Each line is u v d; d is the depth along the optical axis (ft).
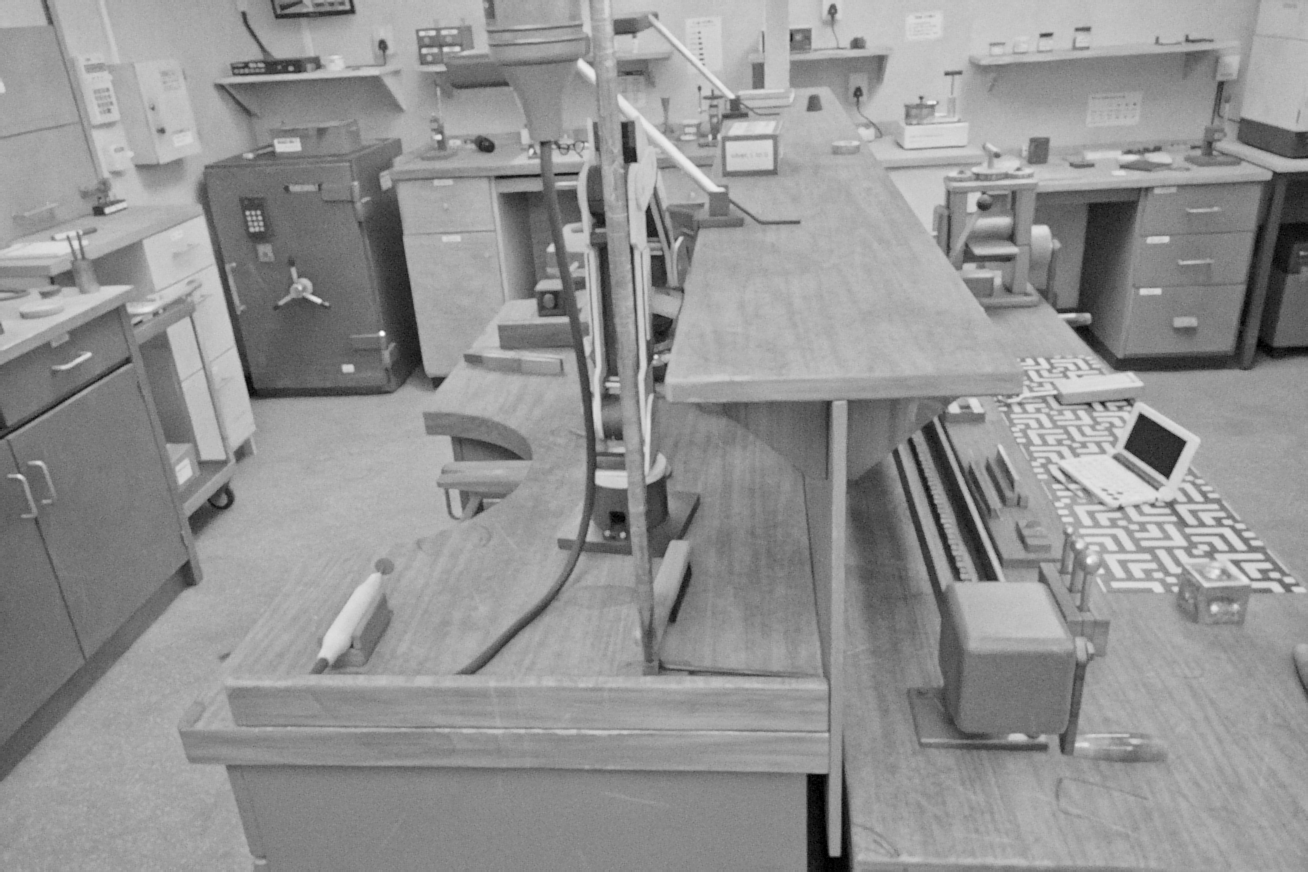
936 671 3.823
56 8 10.993
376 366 14.180
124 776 7.487
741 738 2.902
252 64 13.936
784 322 2.821
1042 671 2.908
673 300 4.507
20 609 7.594
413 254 13.595
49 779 7.515
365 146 14.104
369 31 14.441
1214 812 3.126
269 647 3.436
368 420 13.625
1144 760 3.168
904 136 12.910
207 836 6.884
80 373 8.294
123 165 11.867
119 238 10.068
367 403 14.215
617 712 2.905
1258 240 13.808
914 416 2.635
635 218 3.586
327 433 13.294
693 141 13.826
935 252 3.415
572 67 2.700
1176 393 12.746
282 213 13.404
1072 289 15.006
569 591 3.636
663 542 3.814
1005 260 7.915
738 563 3.739
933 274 3.170
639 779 3.050
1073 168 13.214
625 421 2.723
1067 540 4.024
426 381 14.898
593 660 3.251
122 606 8.771
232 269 13.790
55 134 10.829
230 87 14.192
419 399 14.233
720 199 3.953
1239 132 13.588
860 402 2.633
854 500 5.108
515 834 3.187
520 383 5.641
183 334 11.160
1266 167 12.475
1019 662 2.903
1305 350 13.809
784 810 3.046
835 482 2.545
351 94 14.819
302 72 14.116
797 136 6.153
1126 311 13.096
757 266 3.397
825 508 2.866
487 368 5.900
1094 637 3.821
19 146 10.308
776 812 3.052
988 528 4.699
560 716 2.930
